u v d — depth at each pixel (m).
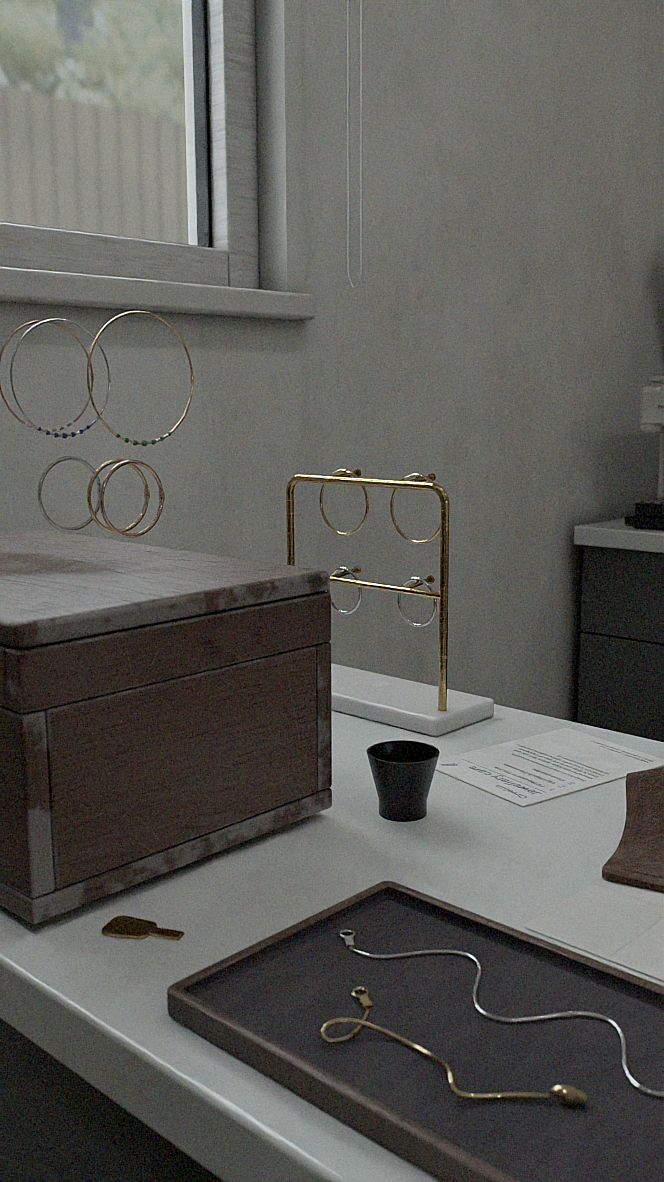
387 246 1.409
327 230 1.327
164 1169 0.411
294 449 1.329
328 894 0.517
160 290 1.135
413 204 1.436
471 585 1.628
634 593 1.752
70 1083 0.451
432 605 1.564
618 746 0.727
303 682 0.582
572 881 0.529
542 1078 0.367
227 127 1.256
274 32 1.252
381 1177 0.329
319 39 1.282
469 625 1.636
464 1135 0.339
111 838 0.501
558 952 0.439
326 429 1.366
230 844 0.557
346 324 1.370
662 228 1.920
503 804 0.629
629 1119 0.346
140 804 0.511
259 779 0.567
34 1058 0.470
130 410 1.149
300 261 1.301
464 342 1.548
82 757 0.485
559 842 0.575
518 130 1.583
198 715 0.531
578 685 1.890
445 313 1.510
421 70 1.417
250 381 1.265
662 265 1.935
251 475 1.283
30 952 0.464
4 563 0.610
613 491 1.901
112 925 0.484
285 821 0.585
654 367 1.957
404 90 1.398
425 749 0.623
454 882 0.529
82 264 1.138
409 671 1.543
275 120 1.269
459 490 1.579
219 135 1.264
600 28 1.707
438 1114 0.349
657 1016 0.403
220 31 1.241
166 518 1.199
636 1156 0.329
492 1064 0.375
